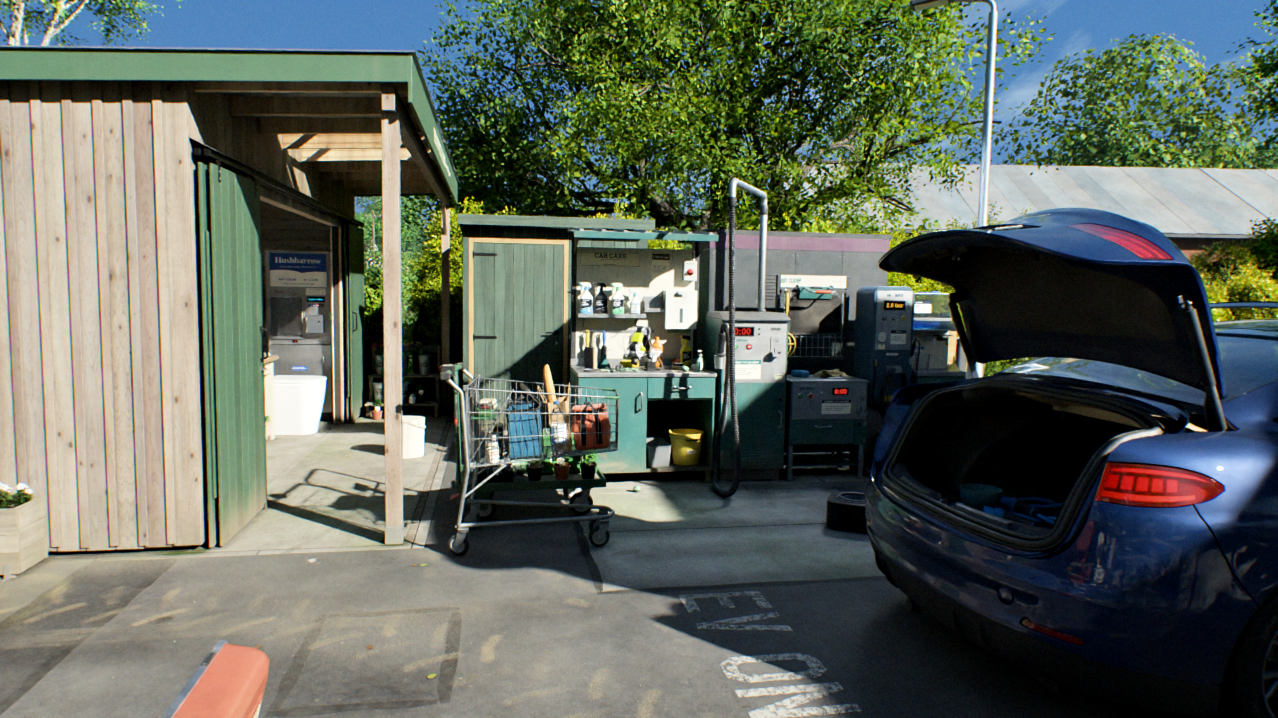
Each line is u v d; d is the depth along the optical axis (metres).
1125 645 2.515
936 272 3.748
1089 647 2.566
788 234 7.023
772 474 6.432
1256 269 13.028
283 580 4.076
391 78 4.327
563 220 8.214
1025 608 2.718
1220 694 2.571
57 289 4.232
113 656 3.221
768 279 7.024
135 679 3.038
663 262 6.652
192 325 4.366
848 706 2.923
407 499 5.642
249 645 3.339
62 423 4.292
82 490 4.325
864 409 6.468
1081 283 3.177
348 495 5.723
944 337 6.851
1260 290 12.587
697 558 4.517
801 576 4.258
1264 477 2.508
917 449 4.049
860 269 7.170
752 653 3.341
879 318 6.467
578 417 4.653
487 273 8.268
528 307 8.373
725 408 5.984
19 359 4.216
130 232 4.259
